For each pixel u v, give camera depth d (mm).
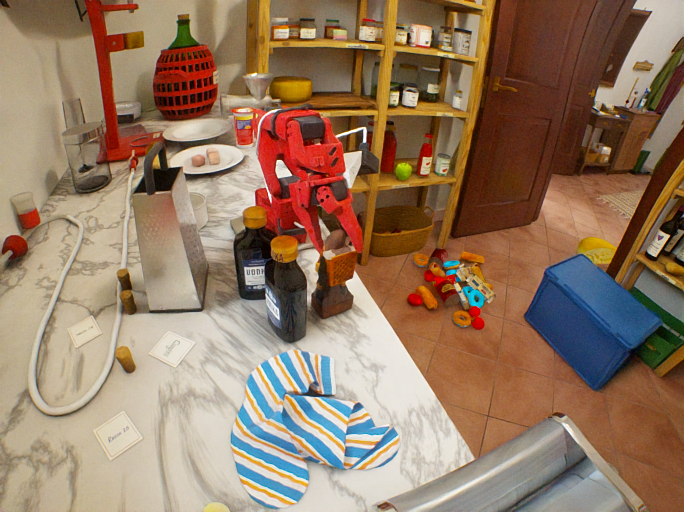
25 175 663
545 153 2226
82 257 594
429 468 348
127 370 411
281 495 314
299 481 330
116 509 278
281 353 466
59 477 293
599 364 1356
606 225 2775
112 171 904
